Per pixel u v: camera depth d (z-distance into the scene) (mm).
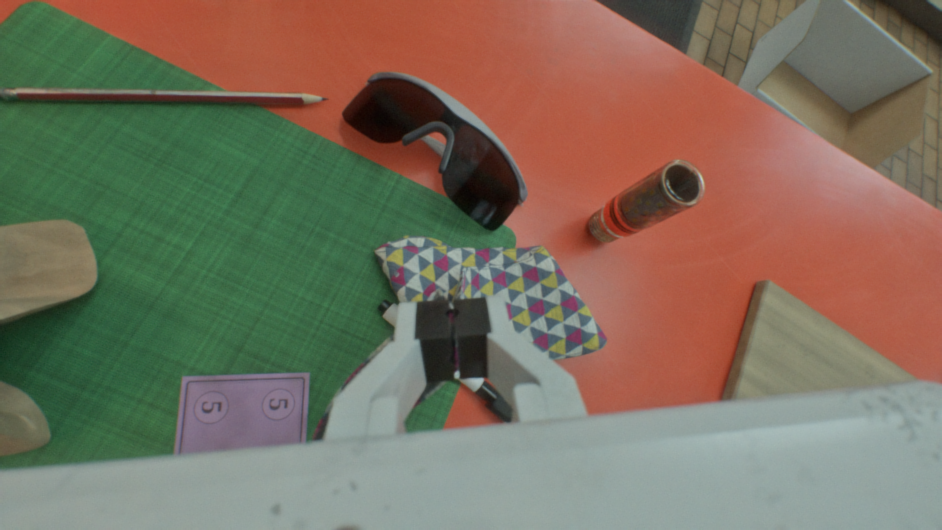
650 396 268
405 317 101
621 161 306
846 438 60
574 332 252
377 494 56
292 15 268
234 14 258
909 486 54
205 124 237
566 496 55
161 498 56
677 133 326
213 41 251
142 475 59
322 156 250
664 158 317
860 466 56
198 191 228
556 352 253
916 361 334
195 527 53
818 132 1737
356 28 277
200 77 243
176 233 220
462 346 97
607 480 56
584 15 331
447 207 262
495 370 98
